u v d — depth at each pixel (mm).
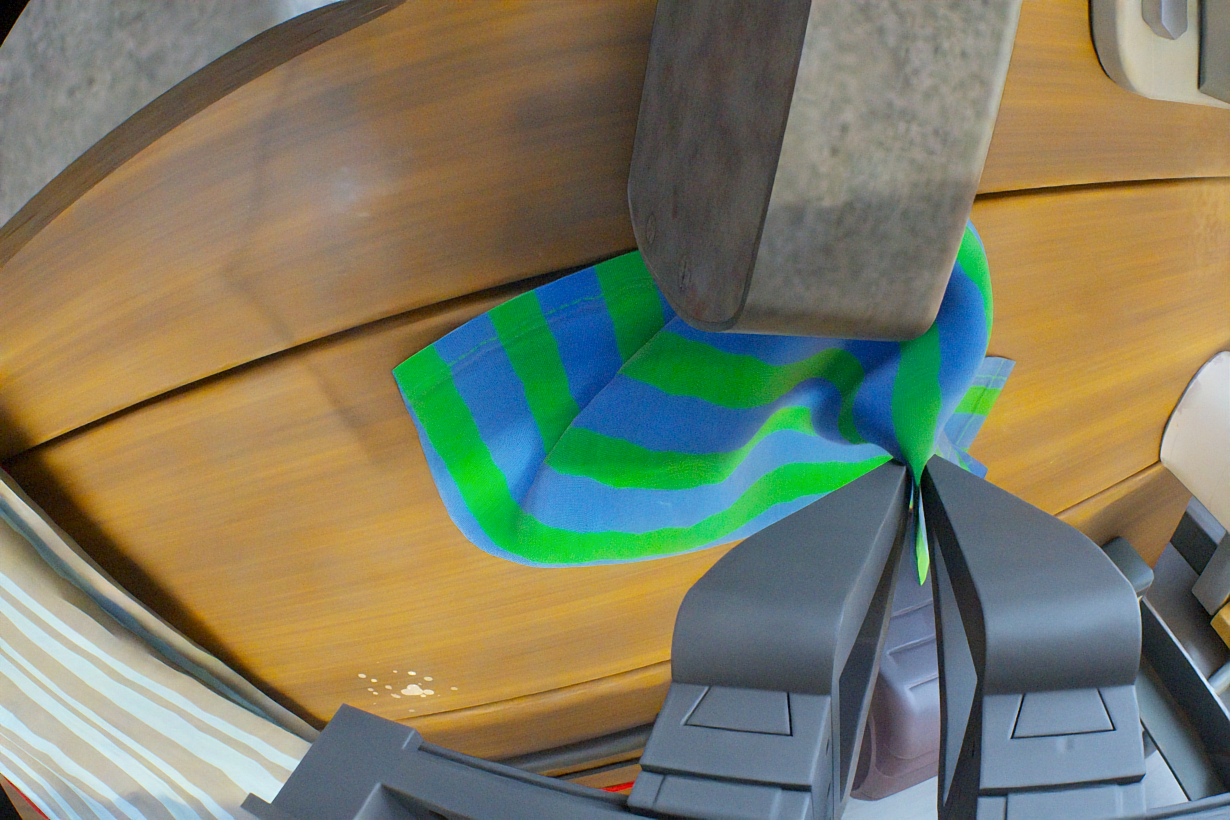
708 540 172
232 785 201
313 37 79
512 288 144
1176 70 125
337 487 159
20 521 115
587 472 145
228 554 162
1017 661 58
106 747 183
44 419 120
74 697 157
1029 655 58
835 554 84
